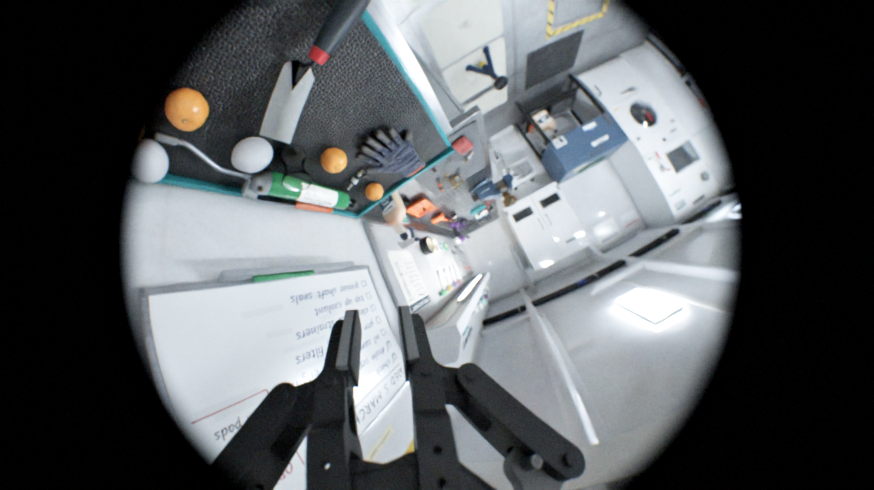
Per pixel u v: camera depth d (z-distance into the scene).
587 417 0.373
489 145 2.316
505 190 1.140
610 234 1.769
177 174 0.207
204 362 0.175
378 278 0.683
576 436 0.321
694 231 0.786
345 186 0.531
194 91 0.129
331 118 0.312
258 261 0.335
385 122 0.381
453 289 1.298
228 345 0.218
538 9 0.778
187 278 0.202
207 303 0.215
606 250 1.748
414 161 0.531
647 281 0.799
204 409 0.142
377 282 0.667
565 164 1.529
